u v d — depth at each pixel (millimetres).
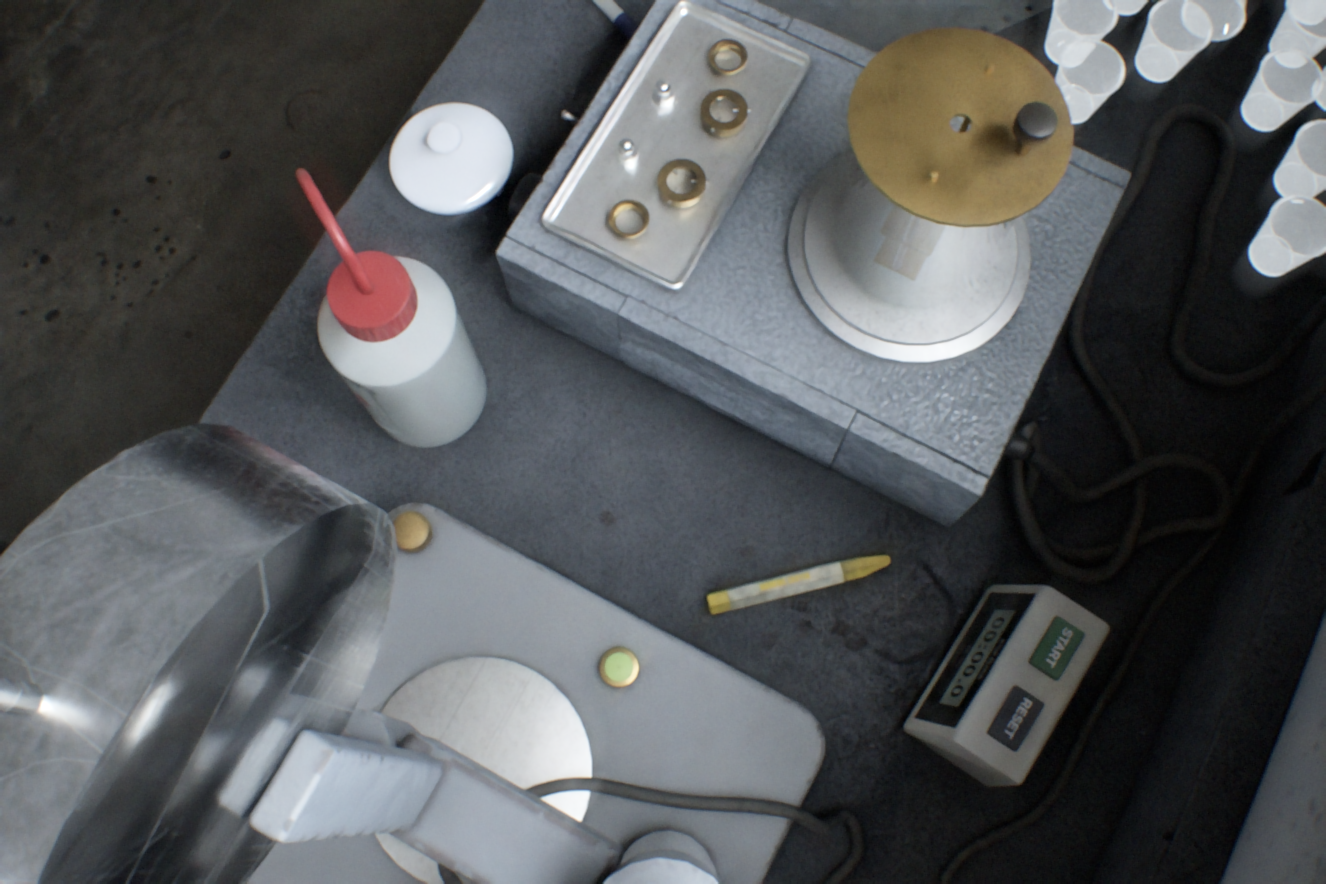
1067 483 710
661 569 729
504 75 828
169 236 1743
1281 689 617
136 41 1842
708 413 757
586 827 401
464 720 655
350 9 1853
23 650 196
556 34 838
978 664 660
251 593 213
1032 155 551
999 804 688
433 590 680
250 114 1801
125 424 1661
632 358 729
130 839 207
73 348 1694
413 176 778
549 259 688
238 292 1717
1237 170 805
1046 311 677
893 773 694
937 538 733
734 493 742
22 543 205
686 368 702
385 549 267
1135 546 722
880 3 844
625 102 714
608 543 734
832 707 705
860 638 716
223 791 239
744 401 699
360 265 581
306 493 237
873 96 560
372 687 664
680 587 726
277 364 769
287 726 258
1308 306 776
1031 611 652
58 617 199
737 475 746
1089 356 766
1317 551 638
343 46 1834
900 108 558
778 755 653
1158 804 637
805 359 669
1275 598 631
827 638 716
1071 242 689
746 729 657
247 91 1813
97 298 1716
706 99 704
